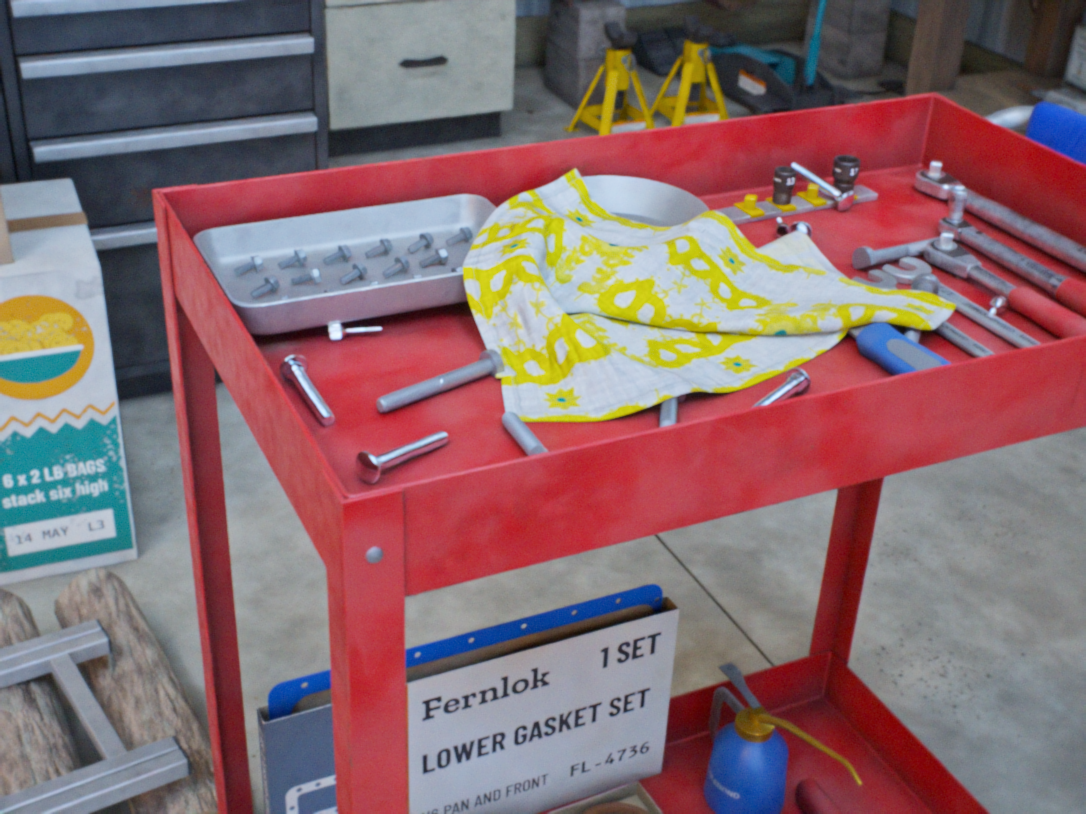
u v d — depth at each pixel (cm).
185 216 108.3
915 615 206.3
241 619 199.4
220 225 109.9
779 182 124.7
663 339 104.2
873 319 103.8
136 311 237.2
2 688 165.9
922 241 119.1
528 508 78.2
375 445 90.3
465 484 75.5
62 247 190.0
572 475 78.4
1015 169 126.7
